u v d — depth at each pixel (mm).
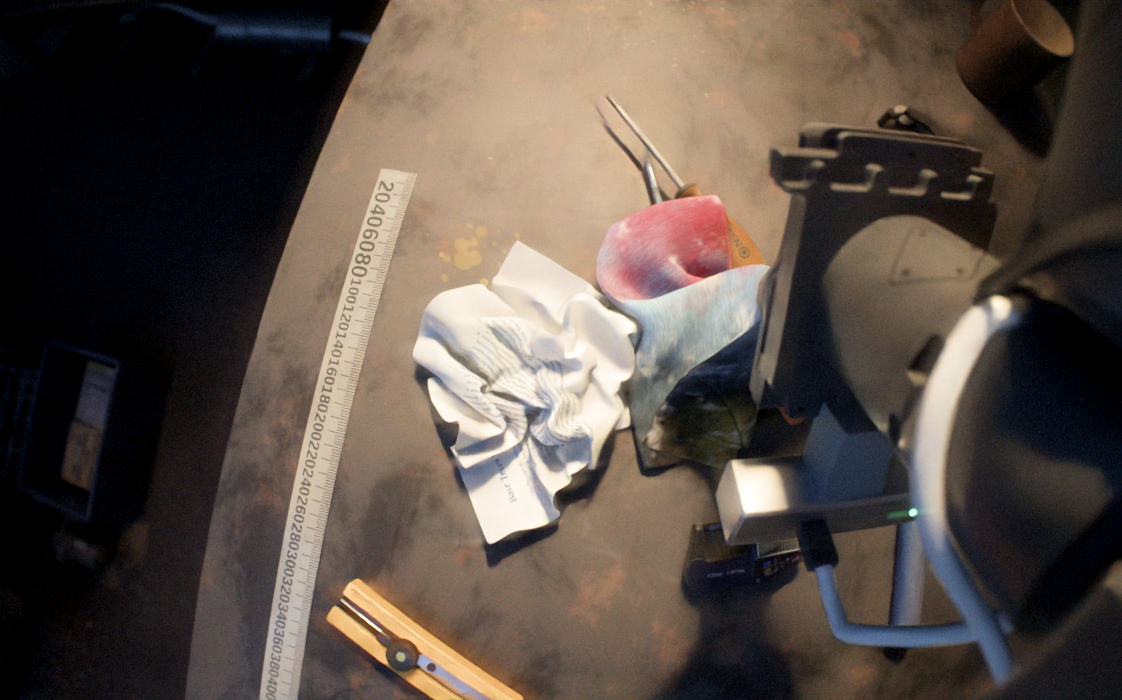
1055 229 62
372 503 340
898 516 185
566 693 317
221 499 339
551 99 399
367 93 401
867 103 404
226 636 319
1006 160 398
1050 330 80
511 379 346
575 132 393
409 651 299
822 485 175
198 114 1415
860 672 316
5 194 1378
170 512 1187
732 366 291
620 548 336
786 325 157
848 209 137
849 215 138
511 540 337
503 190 383
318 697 313
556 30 413
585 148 390
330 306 366
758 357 185
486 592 330
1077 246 56
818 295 149
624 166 387
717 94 401
